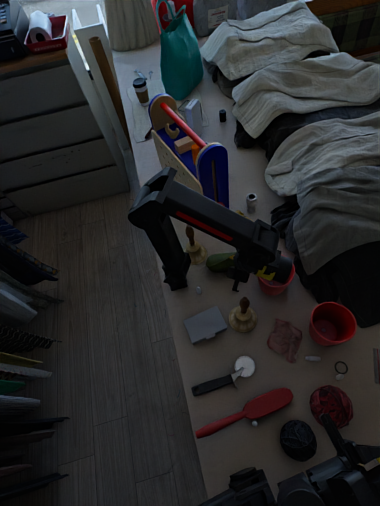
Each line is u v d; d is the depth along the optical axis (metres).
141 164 1.194
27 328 1.768
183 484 1.312
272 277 0.637
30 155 1.900
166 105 0.902
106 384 1.561
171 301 0.872
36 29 1.349
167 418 1.452
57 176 1.962
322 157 0.875
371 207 0.722
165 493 1.302
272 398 0.684
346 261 0.764
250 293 0.862
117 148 2.277
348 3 1.813
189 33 1.280
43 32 1.365
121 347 1.656
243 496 0.424
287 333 0.793
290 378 0.735
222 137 1.233
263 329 0.805
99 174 2.037
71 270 1.952
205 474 0.652
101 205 2.229
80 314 1.783
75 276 1.926
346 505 0.355
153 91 1.460
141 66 1.599
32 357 1.674
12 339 1.288
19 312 1.244
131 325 1.717
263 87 1.062
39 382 1.599
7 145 1.698
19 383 1.107
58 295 1.865
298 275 0.852
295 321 0.808
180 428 1.425
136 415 1.472
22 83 1.458
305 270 0.762
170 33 1.206
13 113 1.563
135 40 1.735
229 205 1.041
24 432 1.318
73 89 1.541
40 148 1.766
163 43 1.221
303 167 0.920
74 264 1.975
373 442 0.653
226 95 1.378
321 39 1.296
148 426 1.442
